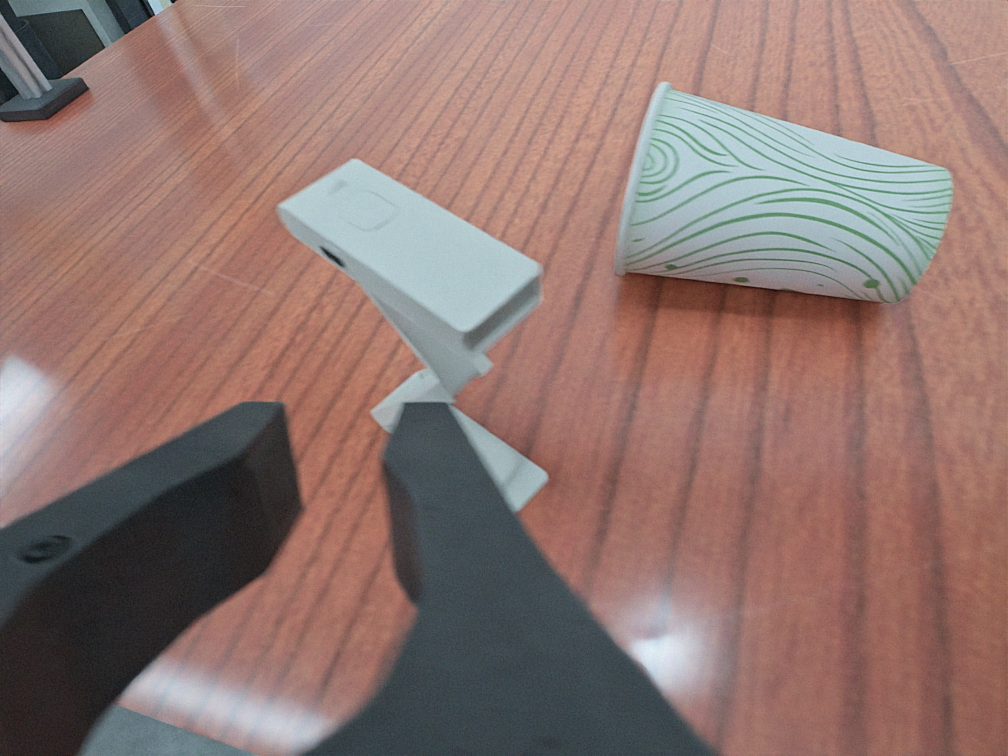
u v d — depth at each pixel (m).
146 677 0.186
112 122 0.488
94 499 0.083
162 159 0.426
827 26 0.408
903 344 0.225
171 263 0.336
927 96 0.333
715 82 0.377
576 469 0.211
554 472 0.212
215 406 0.258
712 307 0.252
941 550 0.175
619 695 0.053
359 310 0.284
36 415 0.271
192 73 0.533
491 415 0.232
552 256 0.289
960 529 0.178
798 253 0.213
